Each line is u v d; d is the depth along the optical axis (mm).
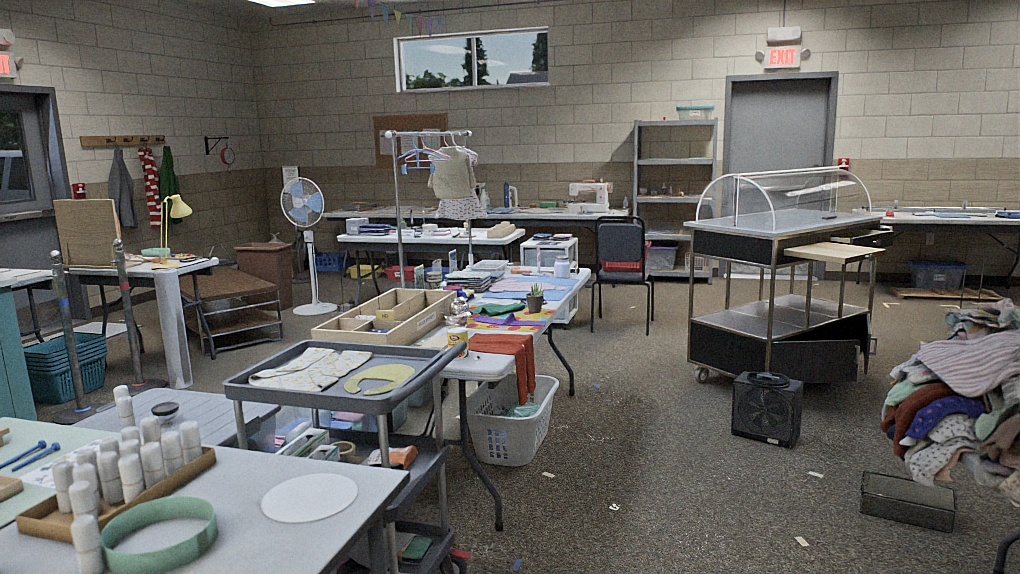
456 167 3700
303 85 8009
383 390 1958
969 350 1733
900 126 6325
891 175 6438
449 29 7358
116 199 6180
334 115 7979
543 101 7240
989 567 2317
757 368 3714
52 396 4040
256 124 8239
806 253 3452
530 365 2629
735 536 2561
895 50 6200
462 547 2545
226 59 7675
